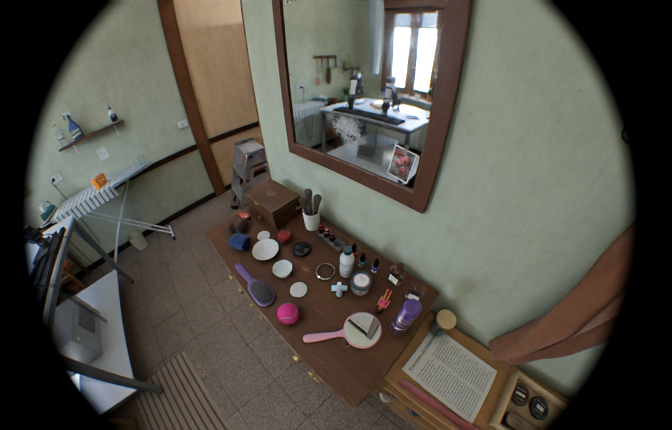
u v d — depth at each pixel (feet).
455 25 0.846
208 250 6.198
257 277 2.323
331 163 2.312
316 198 2.559
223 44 5.703
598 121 0.598
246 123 8.034
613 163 0.608
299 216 3.124
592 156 0.687
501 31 0.740
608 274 0.636
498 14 0.698
